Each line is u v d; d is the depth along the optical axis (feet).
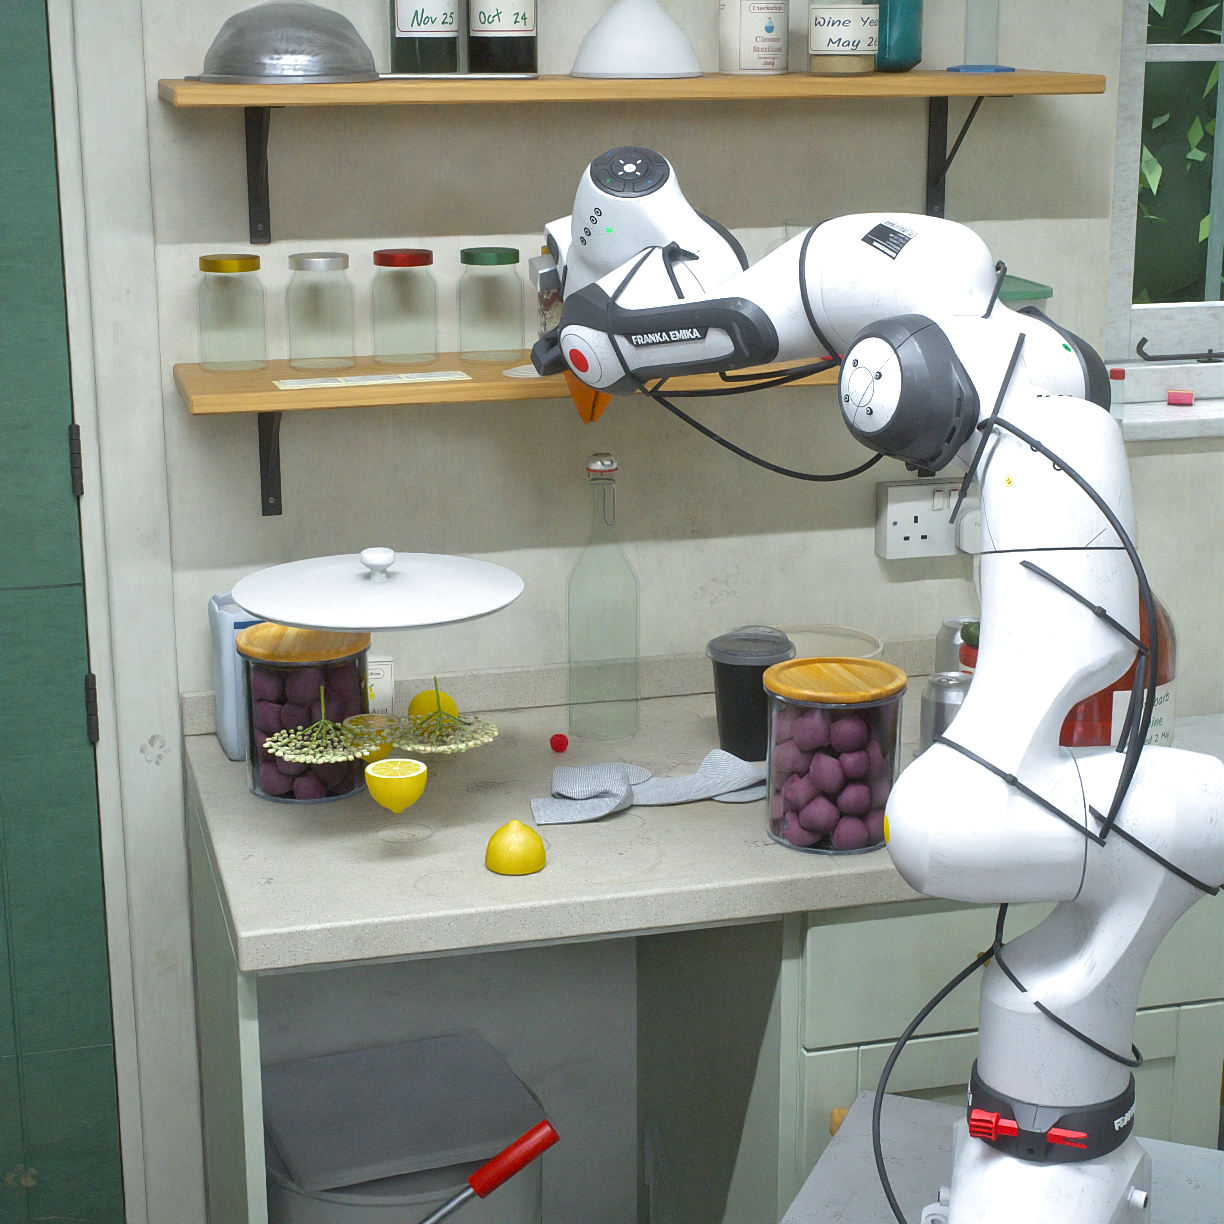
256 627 7.839
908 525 8.873
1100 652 5.169
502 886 6.999
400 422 8.383
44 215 7.880
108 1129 8.780
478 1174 7.433
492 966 8.912
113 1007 8.658
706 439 8.709
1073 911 5.389
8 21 7.694
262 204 8.044
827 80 7.730
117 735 8.357
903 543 8.886
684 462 8.707
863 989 7.285
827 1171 5.962
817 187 8.577
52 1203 8.796
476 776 7.987
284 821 7.556
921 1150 6.069
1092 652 5.164
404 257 7.913
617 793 7.674
